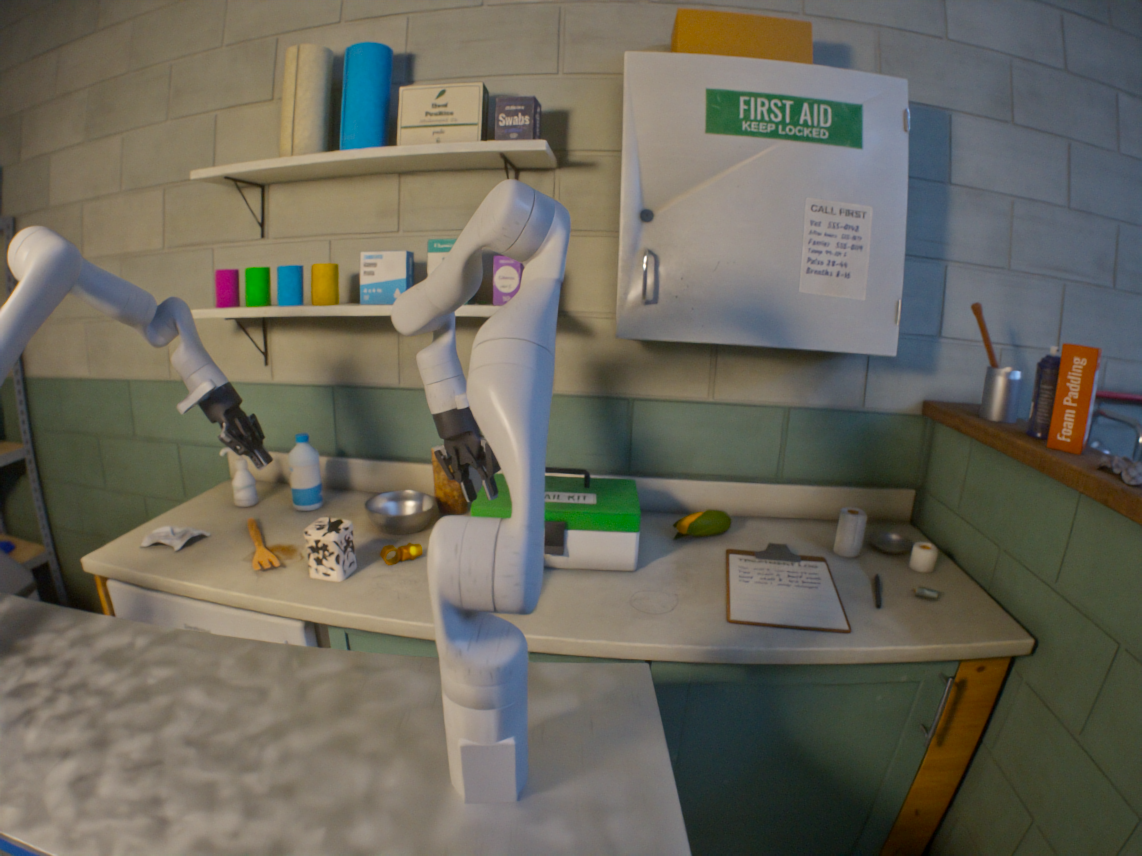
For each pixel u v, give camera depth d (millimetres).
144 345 1580
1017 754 863
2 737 511
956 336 1335
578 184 1357
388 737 669
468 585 511
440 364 943
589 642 933
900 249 1108
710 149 1107
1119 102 1108
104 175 1464
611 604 1050
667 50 1255
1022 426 1094
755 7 1203
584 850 518
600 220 1372
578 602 1055
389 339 1494
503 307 640
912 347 1356
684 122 1100
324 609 978
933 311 1328
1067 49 1100
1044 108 1156
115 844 426
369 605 1003
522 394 581
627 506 1184
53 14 1341
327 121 1283
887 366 1375
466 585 511
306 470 1390
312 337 1515
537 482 561
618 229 1373
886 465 1433
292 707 700
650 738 690
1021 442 953
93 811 457
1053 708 798
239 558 1133
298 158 1209
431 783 600
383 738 666
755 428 1450
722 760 1026
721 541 1331
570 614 1013
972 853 908
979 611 972
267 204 1440
